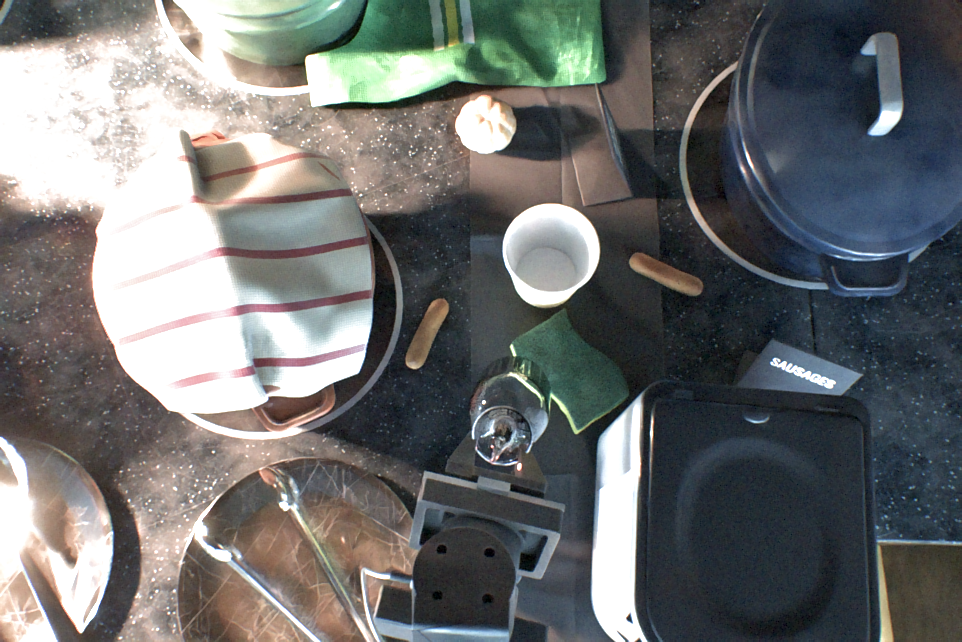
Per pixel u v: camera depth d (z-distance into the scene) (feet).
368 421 3.205
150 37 3.563
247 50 3.406
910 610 5.572
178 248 2.770
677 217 3.362
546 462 3.157
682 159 3.409
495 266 3.327
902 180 2.865
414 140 3.451
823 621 2.213
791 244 3.054
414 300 3.305
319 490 3.136
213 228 2.702
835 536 2.258
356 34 3.552
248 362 2.694
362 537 3.103
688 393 2.342
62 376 3.262
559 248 3.301
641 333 3.260
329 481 3.131
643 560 2.252
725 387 2.350
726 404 2.336
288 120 3.478
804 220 2.890
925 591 5.383
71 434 3.214
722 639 2.203
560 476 3.142
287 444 3.192
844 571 2.239
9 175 3.440
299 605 3.057
